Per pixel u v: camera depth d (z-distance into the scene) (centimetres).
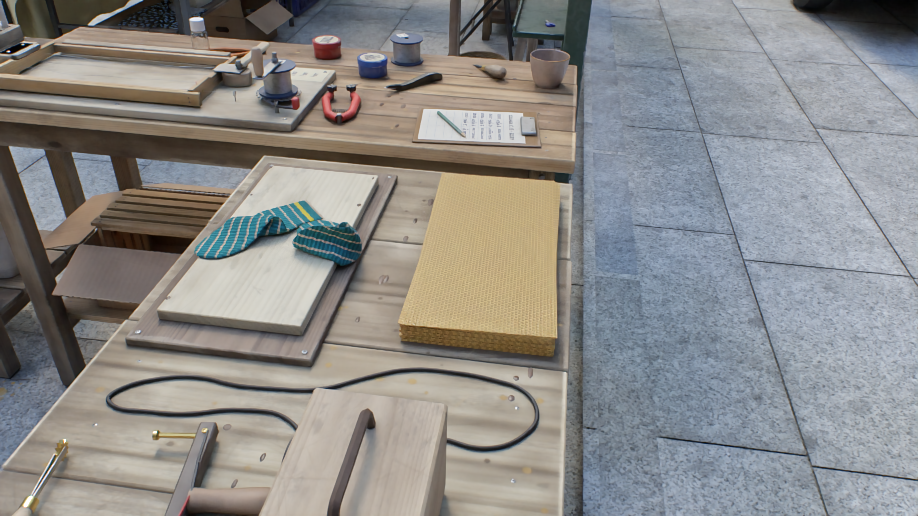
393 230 116.2
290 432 80.4
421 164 143.3
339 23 477.7
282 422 81.6
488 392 86.5
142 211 184.0
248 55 158.1
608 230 251.7
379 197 122.6
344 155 144.6
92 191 283.0
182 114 142.5
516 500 73.8
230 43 184.6
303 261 103.2
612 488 160.6
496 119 148.5
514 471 76.9
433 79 165.9
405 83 161.7
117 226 178.1
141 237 198.4
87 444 78.2
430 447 63.3
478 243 107.9
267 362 89.7
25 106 146.5
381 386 86.8
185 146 148.7
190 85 155.1
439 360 91.0
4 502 71.9
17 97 146.7
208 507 70.2
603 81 374.2
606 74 383.1
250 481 74.8
